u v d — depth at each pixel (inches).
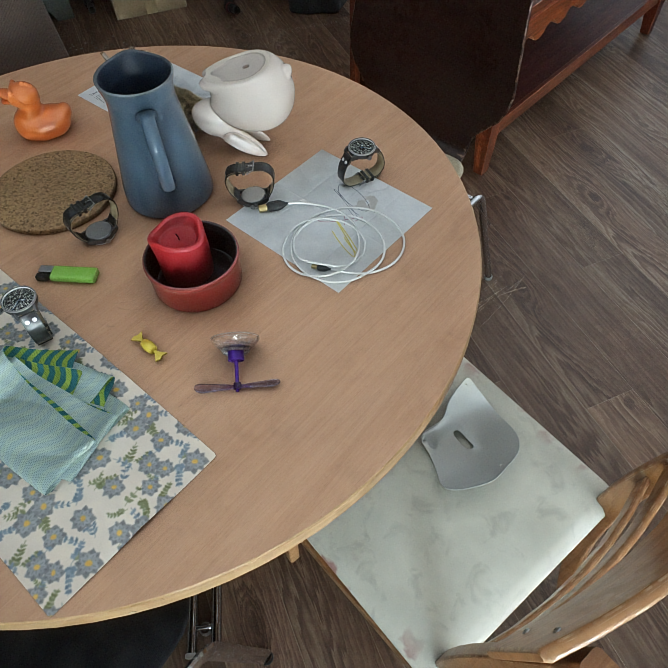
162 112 31.79
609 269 71.44
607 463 57.17
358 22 56.46
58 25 107.63
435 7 51.79
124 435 27.68
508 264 72.29
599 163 82.74
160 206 35.23
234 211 36.43
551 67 84.64
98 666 31.50
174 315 31.81
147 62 32.81
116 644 32.02
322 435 27.49
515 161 83.47
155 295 32.65
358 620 49.61
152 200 34.97
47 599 23.63
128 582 23.94
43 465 26.17
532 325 66.87
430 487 36.56
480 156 79.79
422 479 36.87
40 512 25.65
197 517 25.39
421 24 53.36
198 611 50.31
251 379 29.35
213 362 29.99
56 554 24.60
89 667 31.52
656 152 83.76
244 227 35.59
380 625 33.04
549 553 34.62
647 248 73.27
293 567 52.17
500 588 33.44
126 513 25.31
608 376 62.79
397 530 35.16
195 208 36.24
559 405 60.90
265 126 36.90
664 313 67.44
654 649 48.08
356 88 43.79
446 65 53.90
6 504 25.88
